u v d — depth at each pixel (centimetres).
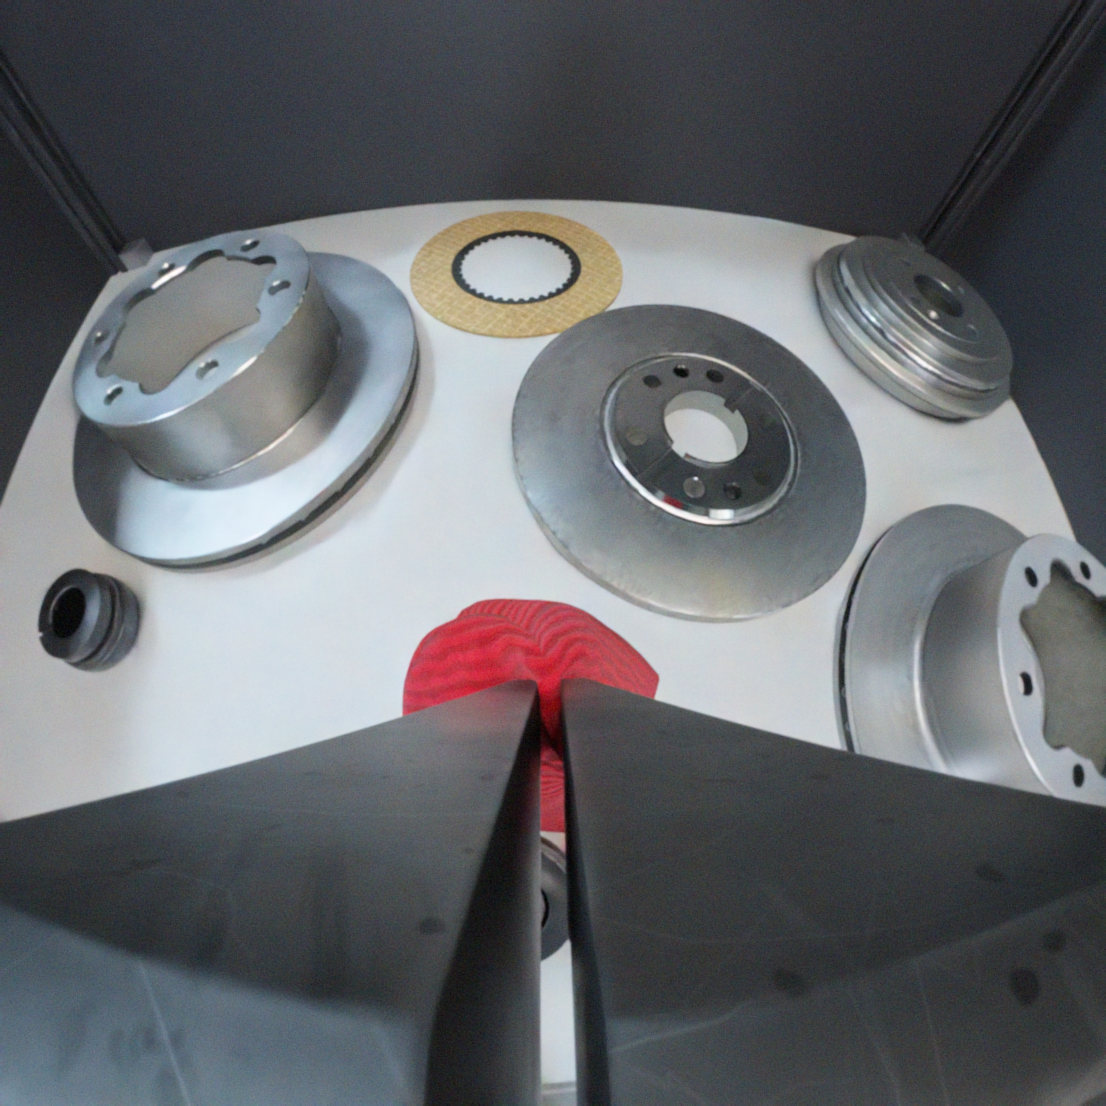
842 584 32.6
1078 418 34.5
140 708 26.2
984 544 32.4
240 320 37.4
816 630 31.3
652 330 38.1
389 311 35.6
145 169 34.0
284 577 30.3
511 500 33.3
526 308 39.7
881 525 34.7
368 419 31.6
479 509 33.0
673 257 44.7
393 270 41.8
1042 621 30.3
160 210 38.8
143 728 25.7
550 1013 21.8
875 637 29.0
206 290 33.0
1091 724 24.6
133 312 28.9
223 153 35.3
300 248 28.9
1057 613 28.7
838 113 36.0
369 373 33.1
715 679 29.7
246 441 28.7
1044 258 34.3
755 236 47.9
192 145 33.5
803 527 32.2
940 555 31.7
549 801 13.5
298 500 29.1
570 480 32.3
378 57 30.5
